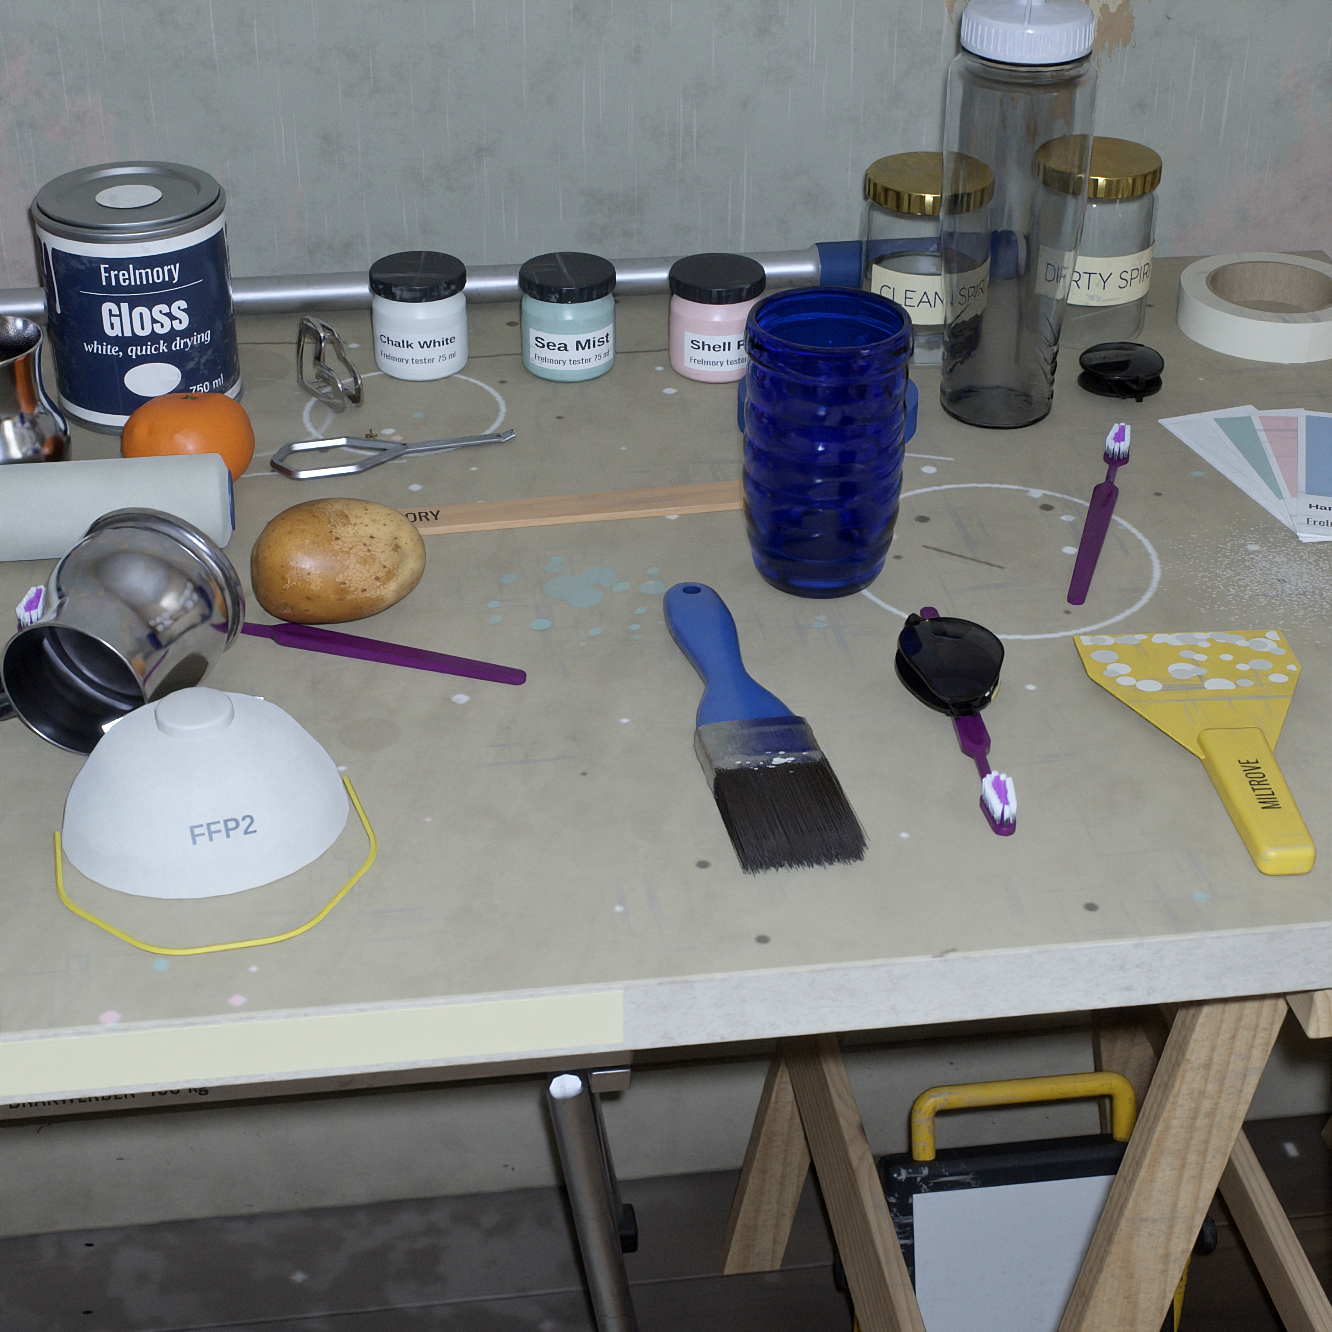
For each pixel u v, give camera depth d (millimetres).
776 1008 955
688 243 1567
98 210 1307
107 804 983
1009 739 1088
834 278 1514
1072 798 1048
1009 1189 1638
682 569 1219
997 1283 1647
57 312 1324
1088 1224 1650
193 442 1250
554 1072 1463
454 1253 1898
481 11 1468
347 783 1043
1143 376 1377
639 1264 1890
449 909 977
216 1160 1890
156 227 1287
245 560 1224
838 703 1112
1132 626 1175
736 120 1527
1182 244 1618
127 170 1356
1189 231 1613
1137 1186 1153
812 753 1047
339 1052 934
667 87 1510
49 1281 1869
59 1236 1910
